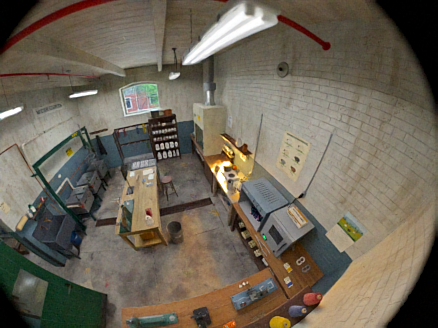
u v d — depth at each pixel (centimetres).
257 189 188.5
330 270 102.1
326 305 45.7
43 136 177.5
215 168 304.6
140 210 223.1
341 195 97.7
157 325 79.8
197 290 176.0
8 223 69.1
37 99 145.0
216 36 45.5
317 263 123.6
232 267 209.8
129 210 218.0
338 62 67.7
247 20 28.6
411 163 31.8
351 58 54.9
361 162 74.7
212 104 333.7
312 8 46.3
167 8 71.8
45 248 131.2
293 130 148.0
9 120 82.1
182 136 526.4
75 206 226.4
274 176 201.7
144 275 190.7
